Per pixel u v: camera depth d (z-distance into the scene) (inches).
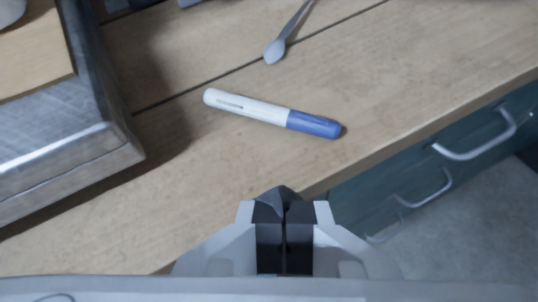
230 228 3.44
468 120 15.40
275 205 3.79
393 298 2.01
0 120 8.57
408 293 2.06
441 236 41.22
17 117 8.58
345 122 11.16
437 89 11.49
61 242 9.93
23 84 8.98
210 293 2.09
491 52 12.12
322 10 14.38
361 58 12.64
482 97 11.50
